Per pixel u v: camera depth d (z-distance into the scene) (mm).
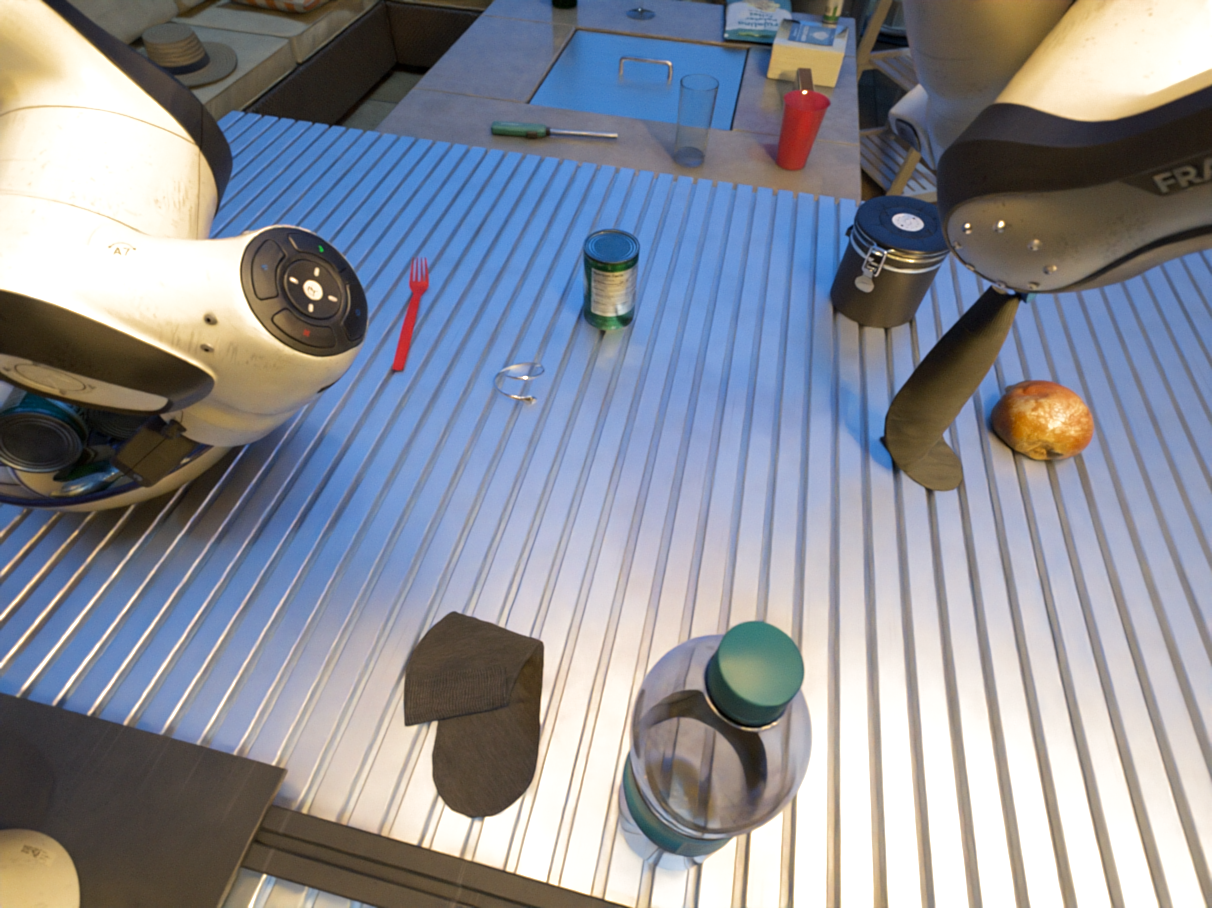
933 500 708
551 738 545
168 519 669
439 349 835
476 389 793
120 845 454
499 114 1387
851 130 1375
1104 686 593
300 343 322
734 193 1107
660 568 659
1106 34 264
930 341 865
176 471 614
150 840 456
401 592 632
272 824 468
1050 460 747
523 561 661
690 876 497
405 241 980
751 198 1098
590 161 1273
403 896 443
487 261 954
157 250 301
